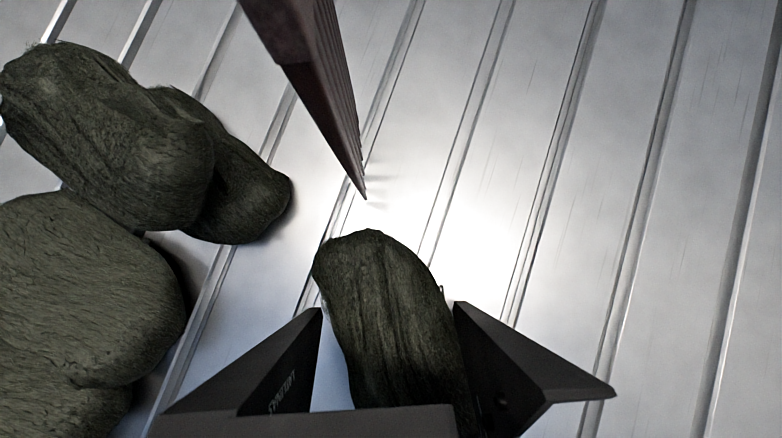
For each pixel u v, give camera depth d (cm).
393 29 21.0
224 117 20.4
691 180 19.2
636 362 17.8
